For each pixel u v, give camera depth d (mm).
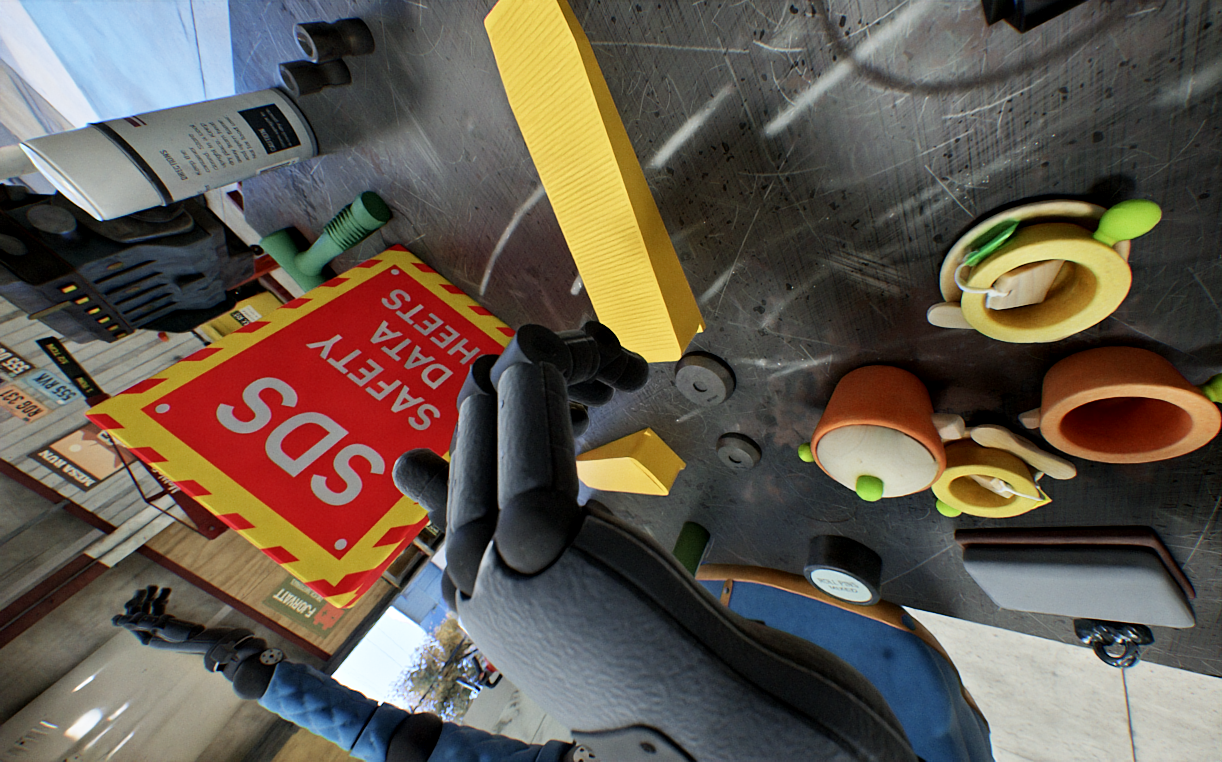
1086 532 276
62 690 2936
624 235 276
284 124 402
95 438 3272
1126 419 208
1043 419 209
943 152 190
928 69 174
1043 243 165
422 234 451
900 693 407
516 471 80
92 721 2962
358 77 344
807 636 479
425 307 457
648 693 71
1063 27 150
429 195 400
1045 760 2257
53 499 3094
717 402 364
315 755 3854
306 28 276
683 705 71
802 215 239
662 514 626
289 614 3929
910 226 215
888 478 232
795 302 278
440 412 406
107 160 317
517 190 338
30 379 3098
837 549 420
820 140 210
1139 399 206
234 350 365
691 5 200
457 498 96
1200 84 144
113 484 3303
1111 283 163
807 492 409
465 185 365
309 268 596
